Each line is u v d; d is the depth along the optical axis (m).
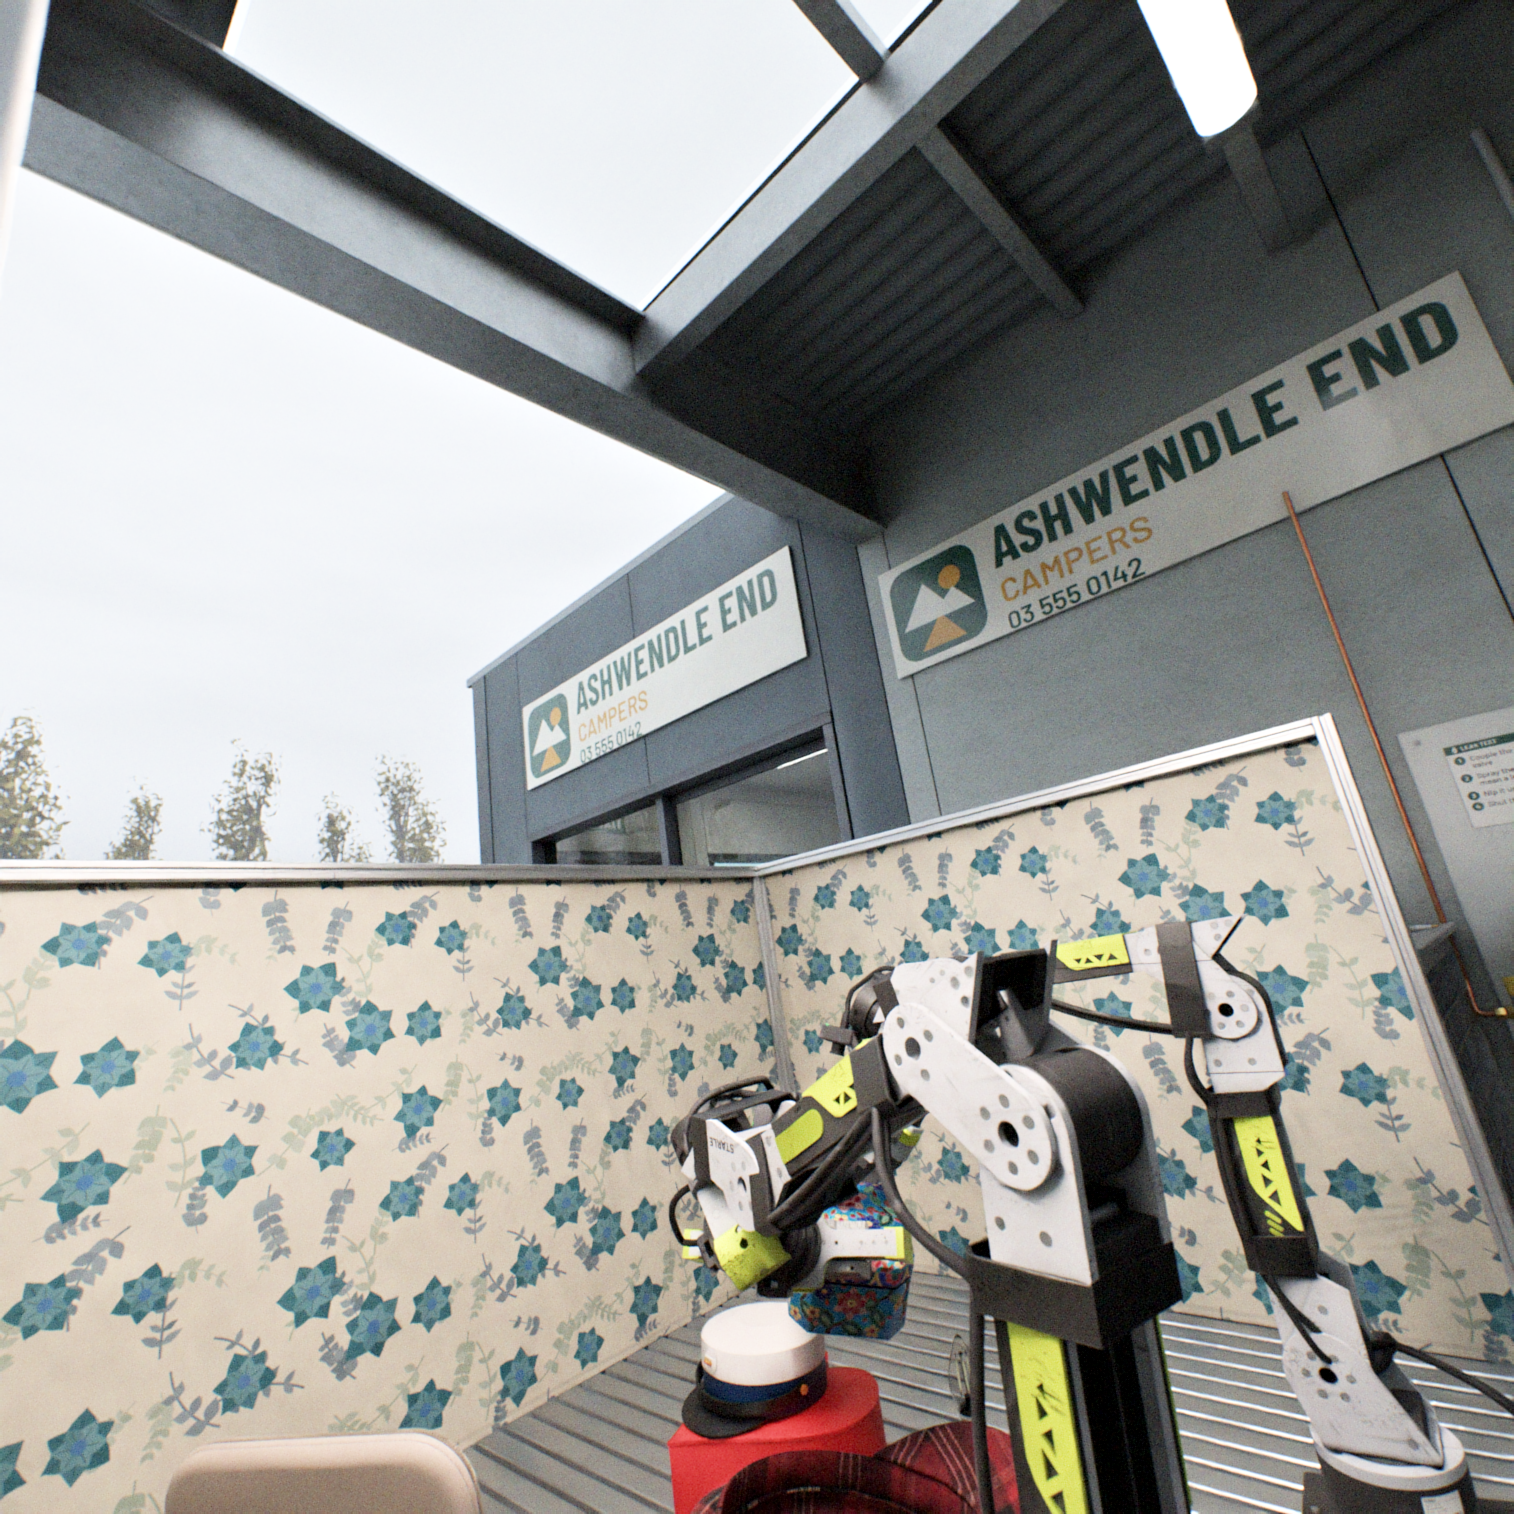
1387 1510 0.547
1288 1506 0.647
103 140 1.098
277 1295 0.826
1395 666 1.511
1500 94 1.493
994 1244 0.359
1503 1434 0.691
